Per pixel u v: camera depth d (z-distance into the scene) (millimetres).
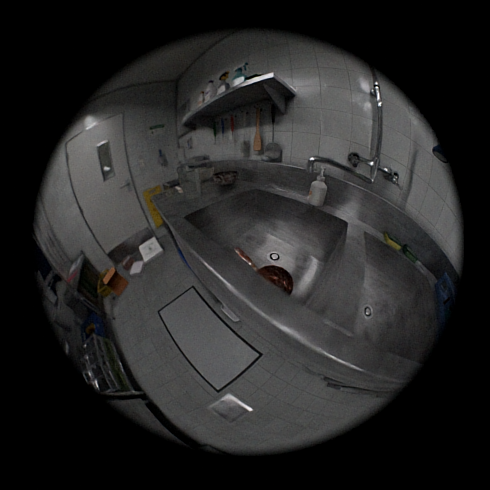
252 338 747
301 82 199
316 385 365
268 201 660
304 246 640
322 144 391
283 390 391
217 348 670
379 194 314
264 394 379
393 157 171
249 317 267
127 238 1217
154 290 1004
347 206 441
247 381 474
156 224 1497
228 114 572
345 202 440
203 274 382
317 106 269
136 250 1396
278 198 605
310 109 301
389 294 318
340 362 91
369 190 346
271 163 602
